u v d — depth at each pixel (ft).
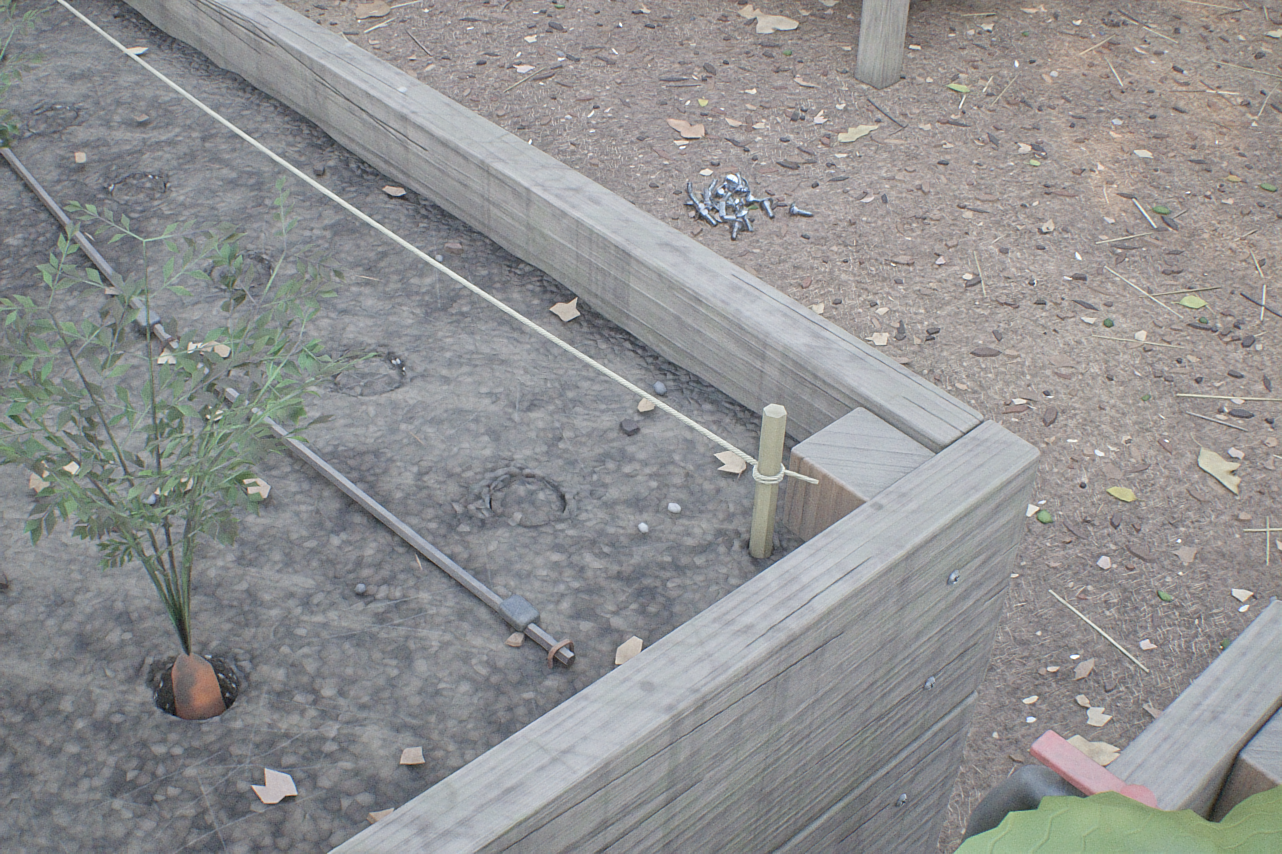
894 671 2.803
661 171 7.113
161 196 3.755
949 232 6.803
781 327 3.047
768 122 7.500
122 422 3.090
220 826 2.349
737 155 7.245
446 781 2.201
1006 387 5.974
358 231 3.627
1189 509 5.465
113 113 4.066
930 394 2.902
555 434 3.090
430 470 3.003
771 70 7.927
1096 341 6.225
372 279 3.497
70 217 3.669
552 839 2.249
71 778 2.412
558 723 2.288
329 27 8.214
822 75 7.902
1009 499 2.788
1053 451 5.691
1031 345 6.187
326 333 3.330
